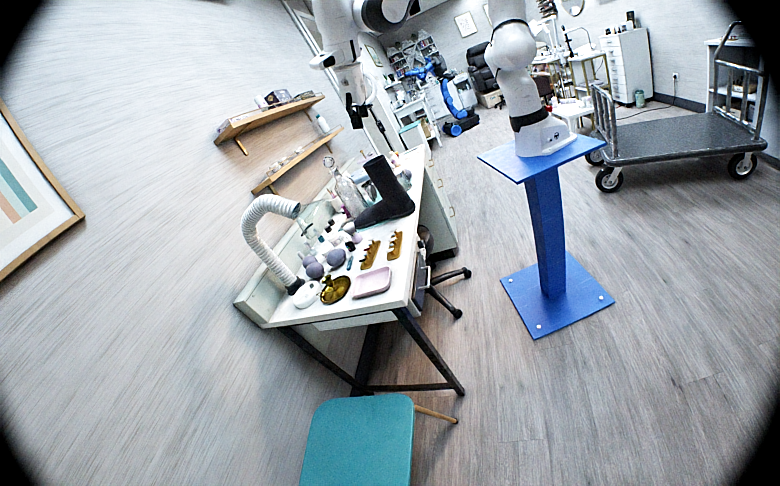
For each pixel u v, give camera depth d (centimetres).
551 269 100.2
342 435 66.5
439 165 335.6
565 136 67.6
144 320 50.6
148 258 55.5
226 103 91.8
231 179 88.6
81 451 26.8
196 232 71.3
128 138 53.6
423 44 506.0
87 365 35.0
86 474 25.3
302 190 127.8
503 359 103.4
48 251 32.5
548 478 59.2
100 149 45.8
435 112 565.6
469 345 118.2
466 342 120.4
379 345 147.0
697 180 100.1
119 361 41.9
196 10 78.5
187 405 53.1
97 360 37.3
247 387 71.8
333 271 85.0
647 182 125.4
